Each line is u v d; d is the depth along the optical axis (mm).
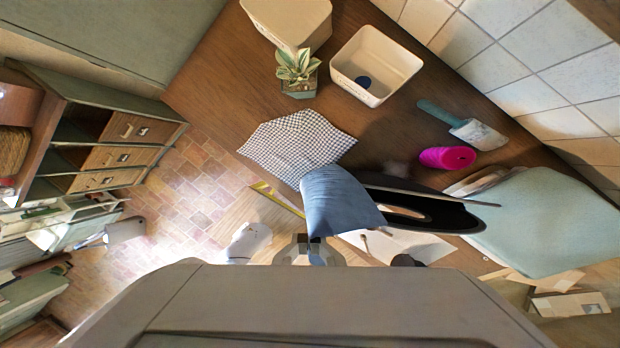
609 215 289
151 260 2231
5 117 757
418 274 92
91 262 2549
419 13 321
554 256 321
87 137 1088
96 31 342
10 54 765
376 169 470
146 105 1226
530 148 387
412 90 402
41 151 909
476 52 311
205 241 1923
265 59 449
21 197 1073
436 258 506
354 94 415
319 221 146
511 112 366
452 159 349
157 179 1811
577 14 199
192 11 408
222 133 536
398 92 409
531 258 331
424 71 387
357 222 149
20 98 734
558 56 241
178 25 415
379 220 154
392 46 338
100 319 67
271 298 79
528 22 232
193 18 421
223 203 1718
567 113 295
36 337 3109
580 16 199
